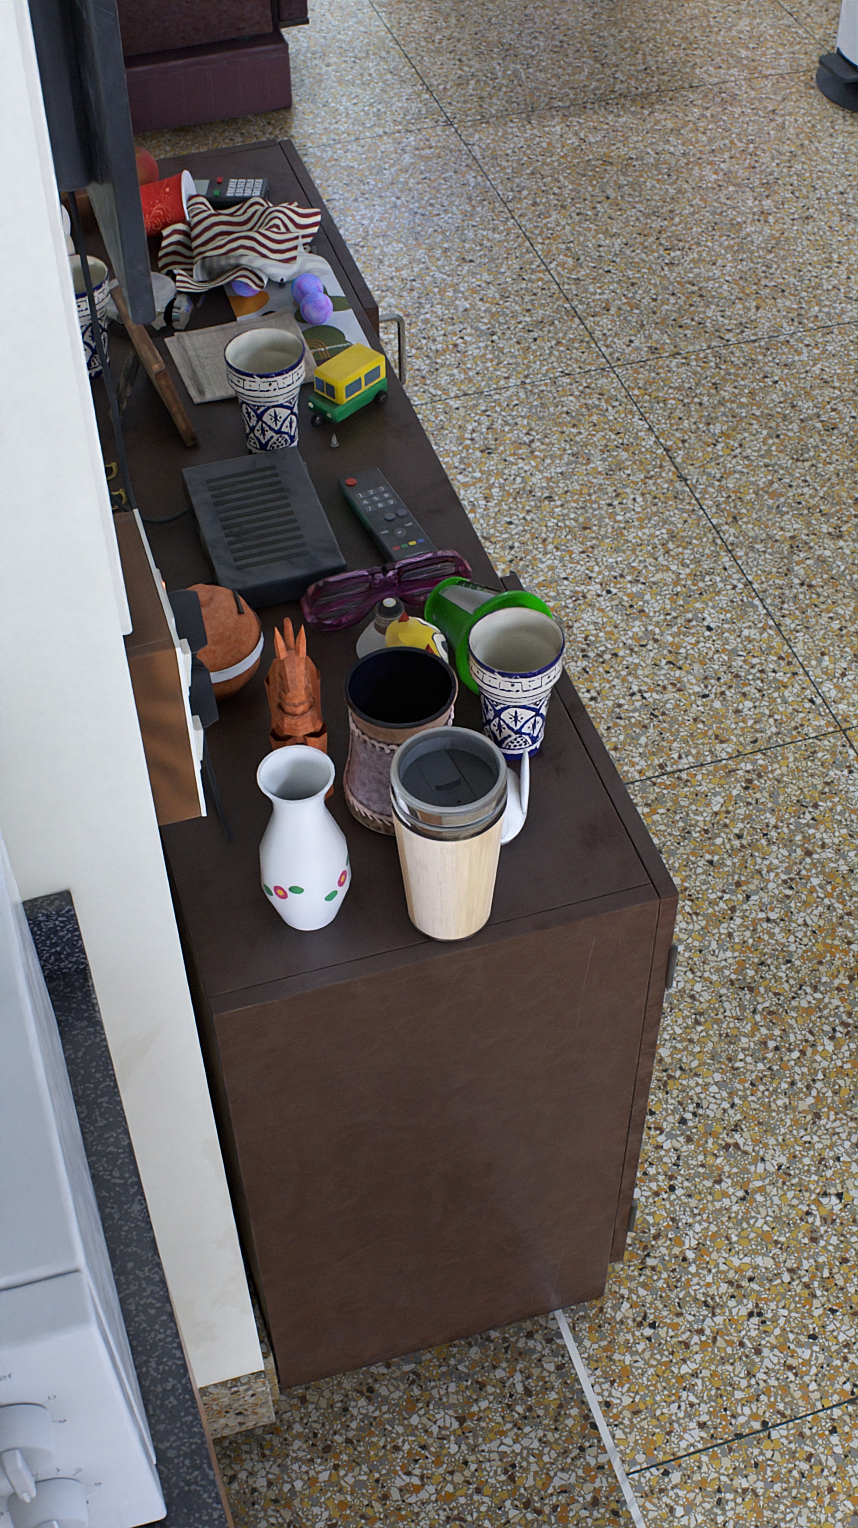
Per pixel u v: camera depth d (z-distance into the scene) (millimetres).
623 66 3896
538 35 3999
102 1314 871
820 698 2625
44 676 1082
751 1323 1995
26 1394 837
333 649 1679
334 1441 1914
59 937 1235
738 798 2502
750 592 2774
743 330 3228
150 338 2005
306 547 1718
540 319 3255
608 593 2776
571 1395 1945
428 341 3215
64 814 1173
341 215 3499
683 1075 2211
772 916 2368
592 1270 1961
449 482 1834
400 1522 1854
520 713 1533
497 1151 1704
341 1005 1456
